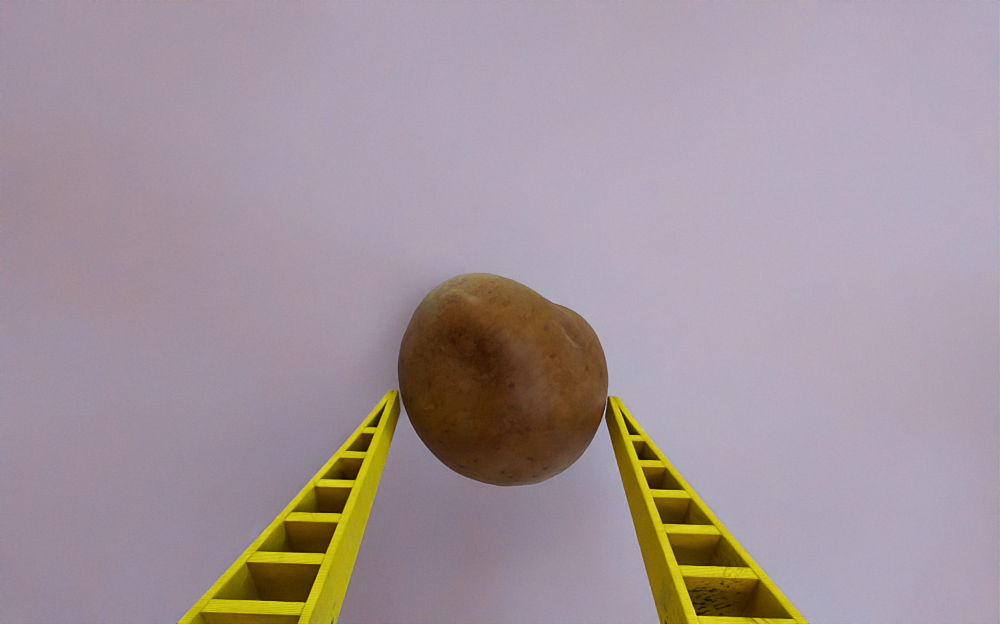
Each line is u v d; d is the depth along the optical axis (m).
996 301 0.213
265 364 0.241
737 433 0.228
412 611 0.251
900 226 0.212
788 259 0.217
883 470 0.225
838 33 0.205
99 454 0.253
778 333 0.221
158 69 0.227
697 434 0.230
